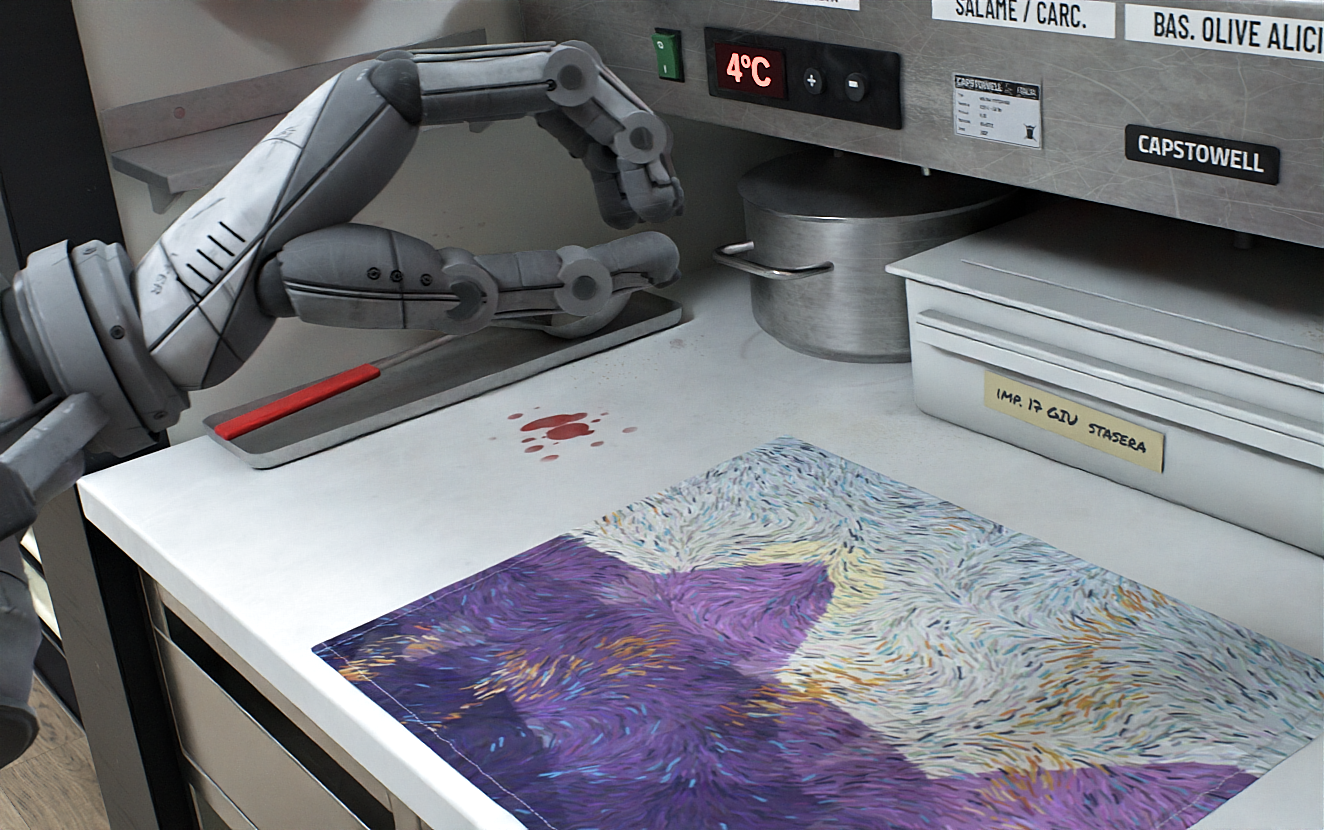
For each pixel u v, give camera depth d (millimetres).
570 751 761
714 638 841
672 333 1257
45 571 1270
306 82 1145
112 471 1114
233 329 476
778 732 759
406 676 835
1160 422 913
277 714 1019
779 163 1252
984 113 880
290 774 986
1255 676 764
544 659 837
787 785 722
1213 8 751
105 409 473
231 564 970
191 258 471
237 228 470
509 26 1240
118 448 487
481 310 491
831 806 705
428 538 977
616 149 494
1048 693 768
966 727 749
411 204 1226
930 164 925
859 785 717
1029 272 1005
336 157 469
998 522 928
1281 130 742
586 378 1189
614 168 533
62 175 1064
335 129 469
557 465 1055
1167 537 894
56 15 1038
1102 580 857
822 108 977
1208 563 865
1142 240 1040
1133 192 818
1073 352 943
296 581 942
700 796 720
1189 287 955
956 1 873
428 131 1220
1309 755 708
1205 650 788
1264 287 944
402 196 1220
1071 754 723
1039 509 938
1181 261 998
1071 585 856
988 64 869
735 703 782
